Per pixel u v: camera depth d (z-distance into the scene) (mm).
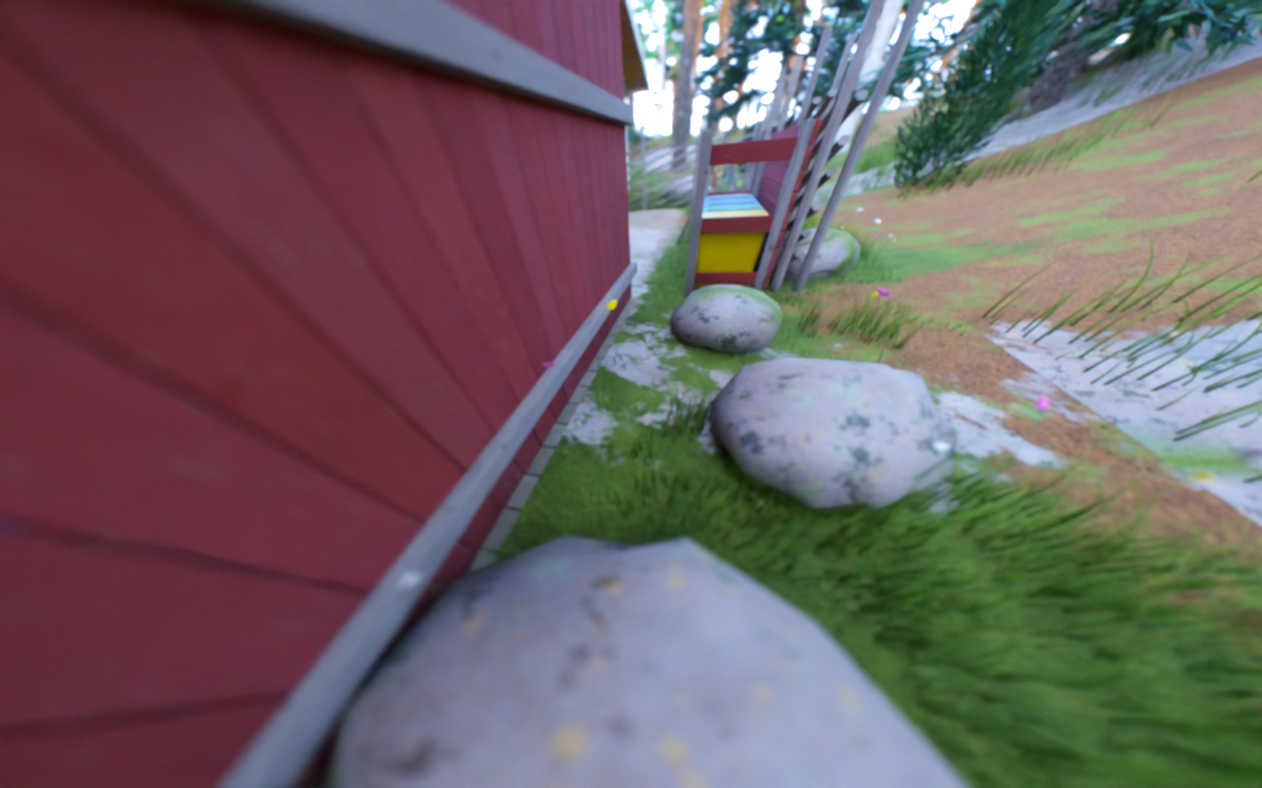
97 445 225
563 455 952
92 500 226
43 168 194
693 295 1471
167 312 247
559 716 296
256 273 295
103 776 248
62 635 222
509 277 685
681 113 8111
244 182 278
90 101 205
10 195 186
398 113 401
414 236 448
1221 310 970
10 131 183
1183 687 481
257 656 336
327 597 399
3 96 180
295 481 347
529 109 671
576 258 1036
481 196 567
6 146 183
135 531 247
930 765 318
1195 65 3072
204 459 278
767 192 2062
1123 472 780
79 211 207
